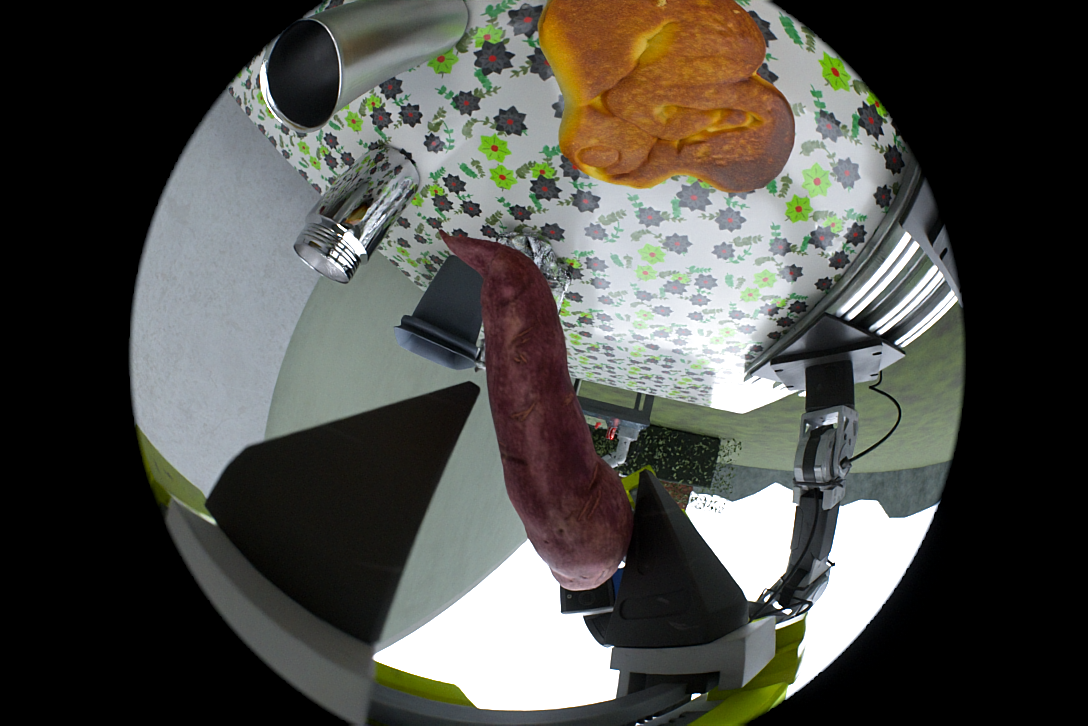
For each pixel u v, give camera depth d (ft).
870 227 0.197
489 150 0.554
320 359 1.522
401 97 0.361
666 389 2.195
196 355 0.363
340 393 1.752
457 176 0.668
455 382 3.414
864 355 0.430
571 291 1.187
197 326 0.357
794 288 0.586
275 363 0.951
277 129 0.288
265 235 0.692
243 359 0.715
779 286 0.622
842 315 0.446
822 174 0.221
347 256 0.539
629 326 1.328
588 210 0.697
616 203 0.636
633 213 0.649
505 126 0.469
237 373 0.675
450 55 0.254
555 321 0.216
